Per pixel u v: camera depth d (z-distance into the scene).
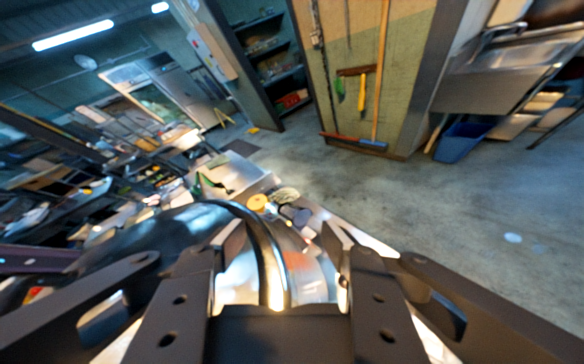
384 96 1.093
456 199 1.096
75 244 1.978
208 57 2.012
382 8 0.706
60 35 2.220
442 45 0.723
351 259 0.059
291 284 0.177
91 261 0.211
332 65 1.157
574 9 0.713
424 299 0.057
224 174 0.849
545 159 1.096
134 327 0.134
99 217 2.093
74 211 1.646
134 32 3.114
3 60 2.589
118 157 1.901
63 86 3.015
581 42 0.654
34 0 2.448
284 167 2.036
